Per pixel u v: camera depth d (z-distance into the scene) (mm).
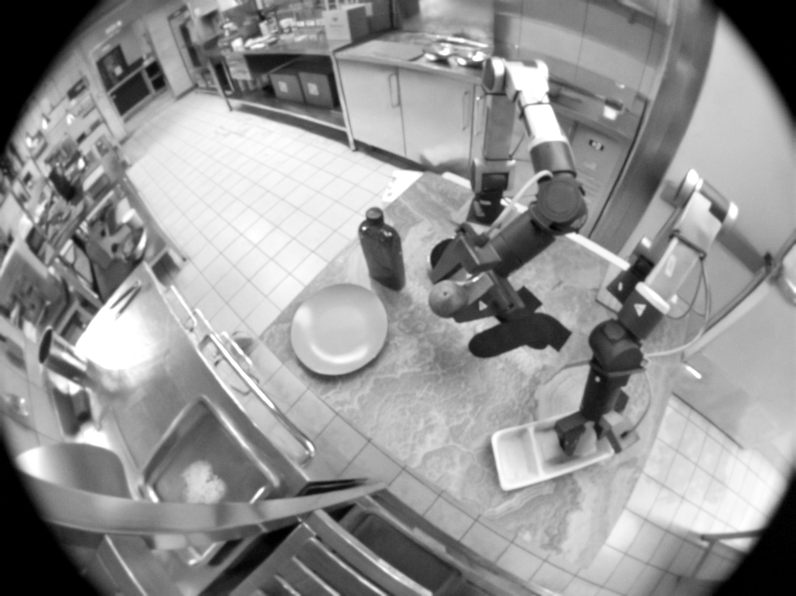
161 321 717
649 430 511
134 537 103
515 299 421
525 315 663
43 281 1103
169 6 2639
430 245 781
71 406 574
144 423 575
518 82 390
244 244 2045
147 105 4685
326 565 363
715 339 911
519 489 497
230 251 2027
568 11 1164
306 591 337
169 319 718
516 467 517
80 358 637
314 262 1910
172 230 2231
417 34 1854
